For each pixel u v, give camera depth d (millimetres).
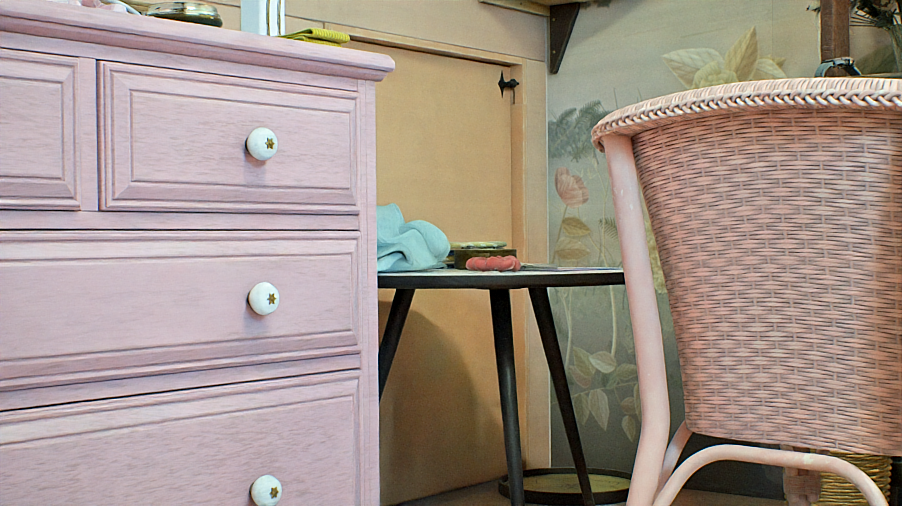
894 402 1423
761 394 1525
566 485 2778
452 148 2772
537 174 2965
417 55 2682
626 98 2867
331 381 1682
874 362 1427
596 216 2919
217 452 1517
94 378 1399
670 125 1546
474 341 2832
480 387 2848
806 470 1946
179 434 1473
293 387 1629
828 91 1350
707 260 1551
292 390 1622
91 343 1381
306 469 1631
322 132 1653
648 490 1598
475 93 2835
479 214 2846
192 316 1488
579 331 2952
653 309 1605
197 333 1494
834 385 1458
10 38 1325
